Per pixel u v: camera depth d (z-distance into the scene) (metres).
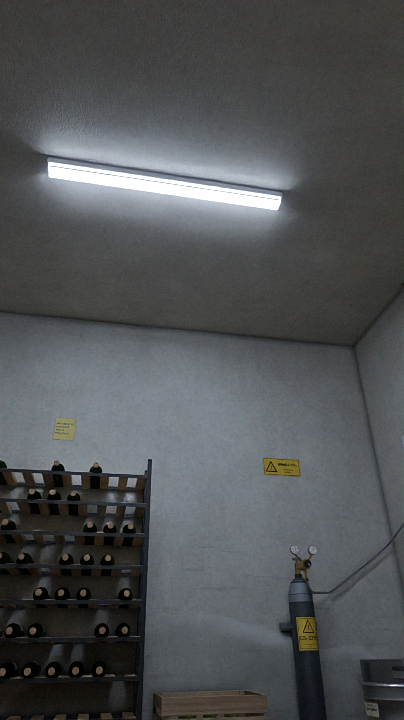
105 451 3.179
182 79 2.131
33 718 2.288
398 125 2.328
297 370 3.788
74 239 2.943
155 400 3.430
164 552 2.935
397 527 3.200
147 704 2.544
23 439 3.117
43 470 2.773
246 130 2.342
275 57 2.056
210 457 3.294
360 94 2.197
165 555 2.928
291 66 2.089
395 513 3.236
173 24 1.944
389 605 3.027
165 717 2.226
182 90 2.172
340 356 3.936
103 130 2.334
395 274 3.248
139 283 3.298
